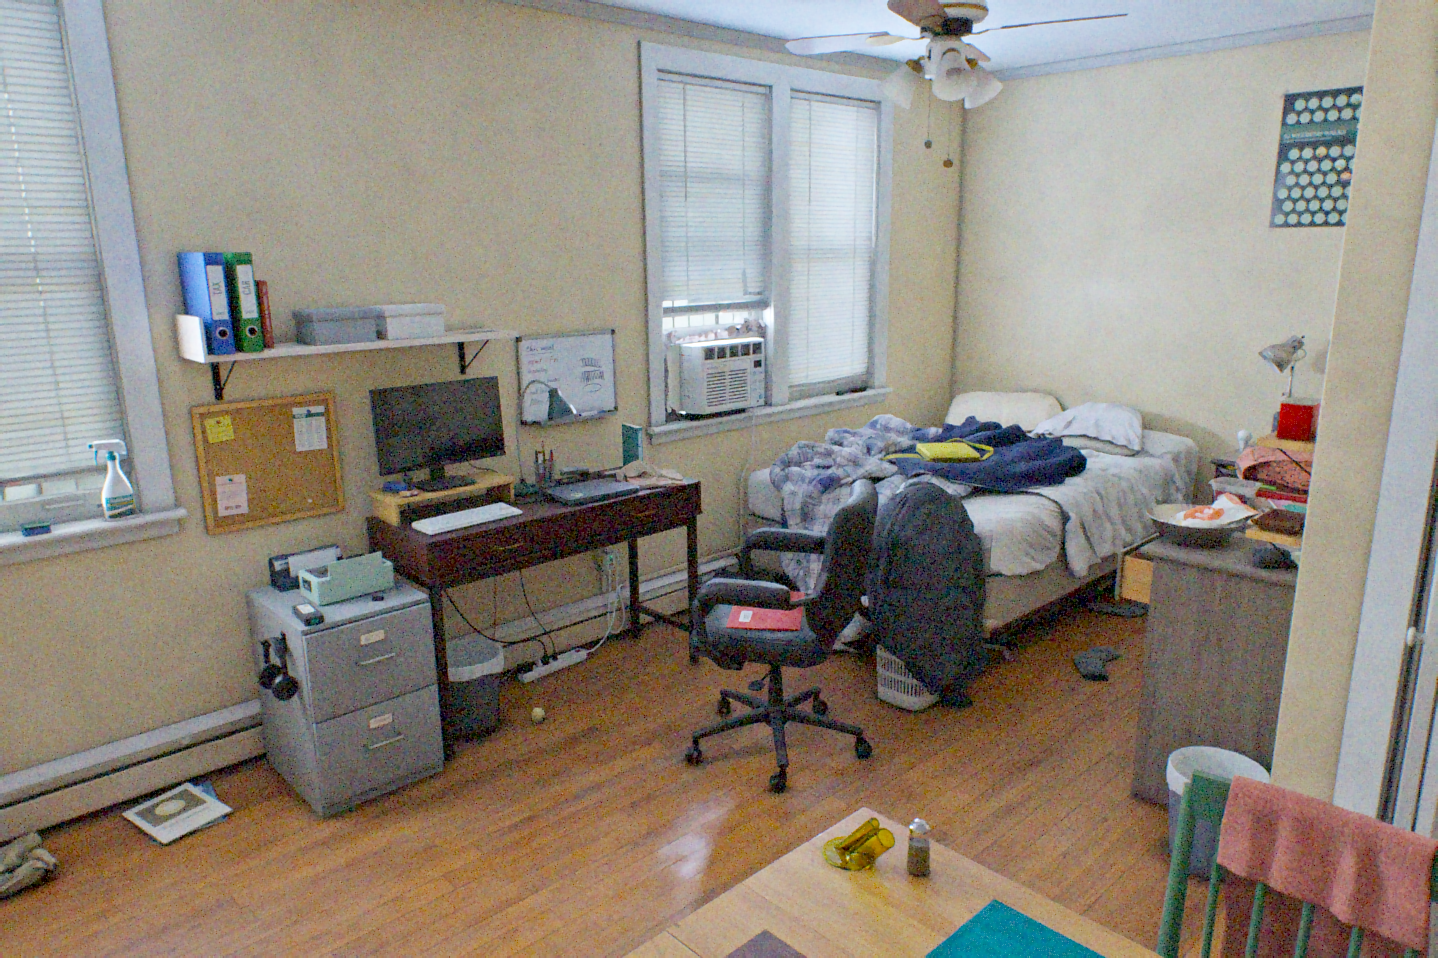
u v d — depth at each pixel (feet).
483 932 8.254
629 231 13.627
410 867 9.132
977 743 11.282
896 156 17.379
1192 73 15.538
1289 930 5.142
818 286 16.642
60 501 9.647
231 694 10.910
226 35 9.808
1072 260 17.495
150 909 8.587
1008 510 12.872
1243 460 10.976
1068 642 14.098
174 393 10.017
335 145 10.709
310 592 10.126
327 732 9.751
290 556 10.582
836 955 4.514
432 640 10.397
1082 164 17.069
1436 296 6.614
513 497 11.959
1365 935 4.856
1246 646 9.107
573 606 13.944
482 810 10.044
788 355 16.227
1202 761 9.299
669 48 13.509
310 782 10.028
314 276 10.786
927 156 17.994
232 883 8.928
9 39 8.708
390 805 10.153
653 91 13.453
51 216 9.126
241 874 9.056
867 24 13.903
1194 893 8.650
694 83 14.131
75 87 9.025
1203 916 8.354
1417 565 6.962
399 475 11.863
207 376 10.205
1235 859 5.063
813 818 9.842
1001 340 18.794
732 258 15.167
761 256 15.591
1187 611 9.455
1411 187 6.667
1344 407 7.178
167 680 10.423
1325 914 4.969
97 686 9.969
